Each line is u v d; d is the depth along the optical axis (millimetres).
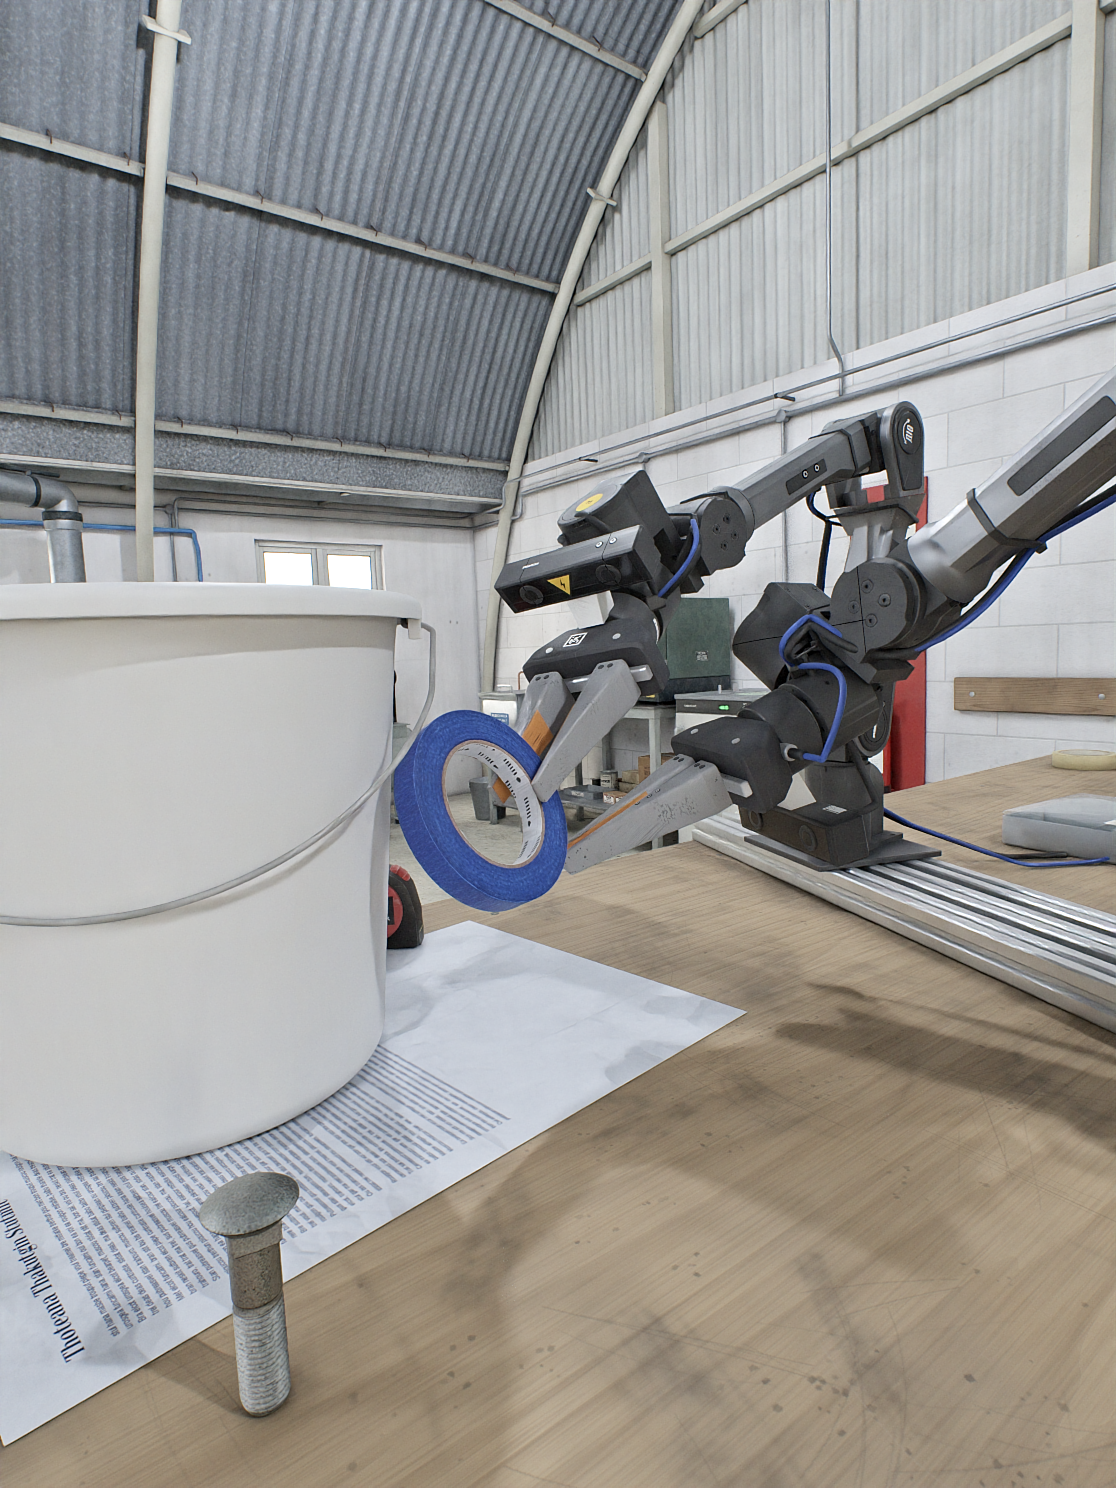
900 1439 257
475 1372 287
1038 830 934
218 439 4801
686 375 4782
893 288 3757
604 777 5070
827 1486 243
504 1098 460
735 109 4347
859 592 545
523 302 5335
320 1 3780
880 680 565
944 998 567
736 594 4499
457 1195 380
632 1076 478
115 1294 328
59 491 4344
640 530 564
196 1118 404
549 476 5685
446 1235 355
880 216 3779
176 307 4351
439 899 3791
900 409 804
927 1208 360
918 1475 246
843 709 523
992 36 3339
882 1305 309
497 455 5893
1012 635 3390
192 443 4735
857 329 3912
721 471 4501
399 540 6138
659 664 583
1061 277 3230
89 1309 320
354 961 461
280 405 4918
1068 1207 357
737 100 4333
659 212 4702
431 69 4171
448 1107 453
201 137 3951
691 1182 383
